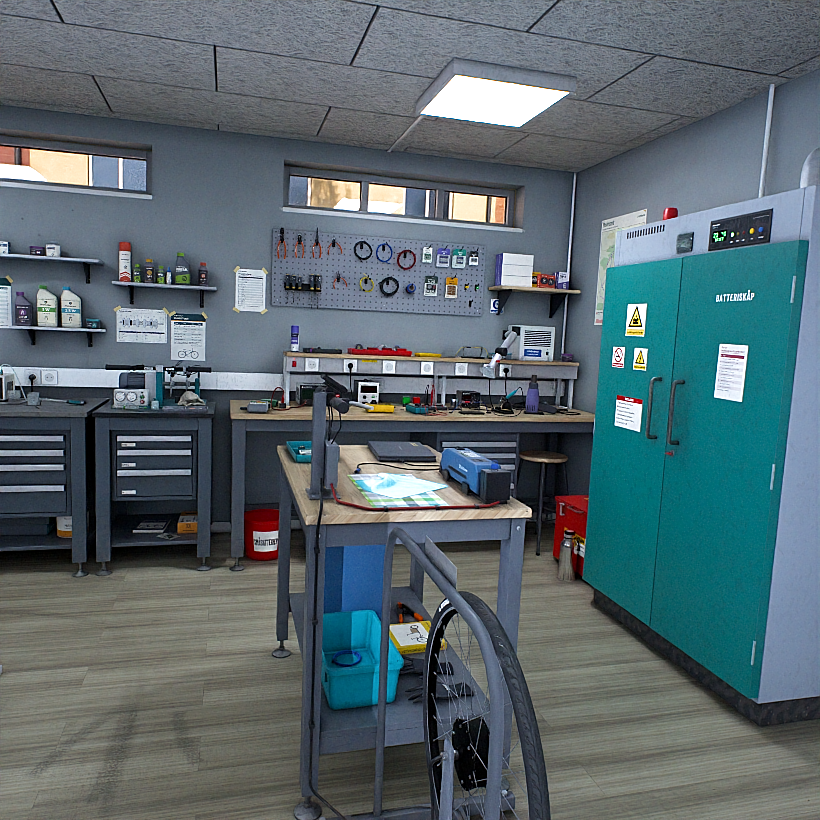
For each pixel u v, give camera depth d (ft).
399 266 14.802
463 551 14.109
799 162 9.652
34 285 13.158
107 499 11.801
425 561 4.692
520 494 16.484
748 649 7.956
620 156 14.072
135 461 11.954
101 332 13.575
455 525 6.256
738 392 8.165
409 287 15.003
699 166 11.703
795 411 7.594
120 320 13.637
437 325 15.400
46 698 8.012
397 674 6.662
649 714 8.248
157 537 12.514
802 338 7.495
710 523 8.607
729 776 7.130
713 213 8.829
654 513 9.730
